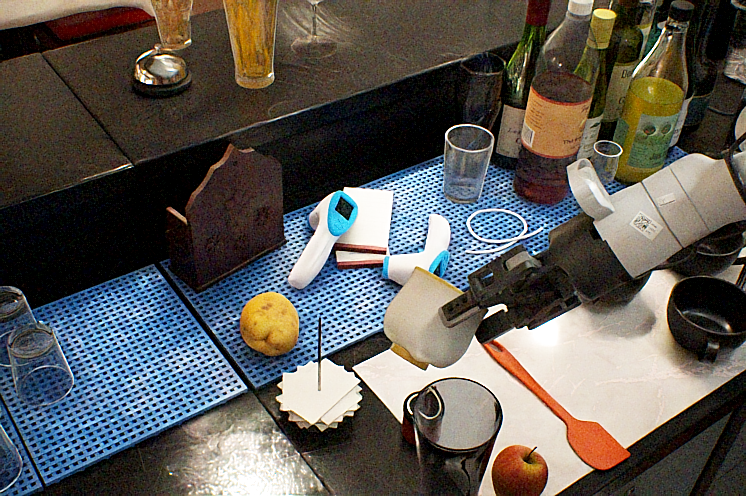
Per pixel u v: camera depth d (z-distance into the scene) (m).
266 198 1.158
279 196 1.176
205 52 1.343
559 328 1.146
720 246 1.255
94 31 2.715
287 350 1.052
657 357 1.115
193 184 1.218
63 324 1.105
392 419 1.022
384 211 1.280
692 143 1.506
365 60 1.348
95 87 1.250
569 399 1.055
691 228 0.729
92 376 1.038
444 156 1.425
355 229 1.246
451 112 1.457
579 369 1.093
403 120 1.398
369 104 1.302
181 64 1.240
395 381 1.063
